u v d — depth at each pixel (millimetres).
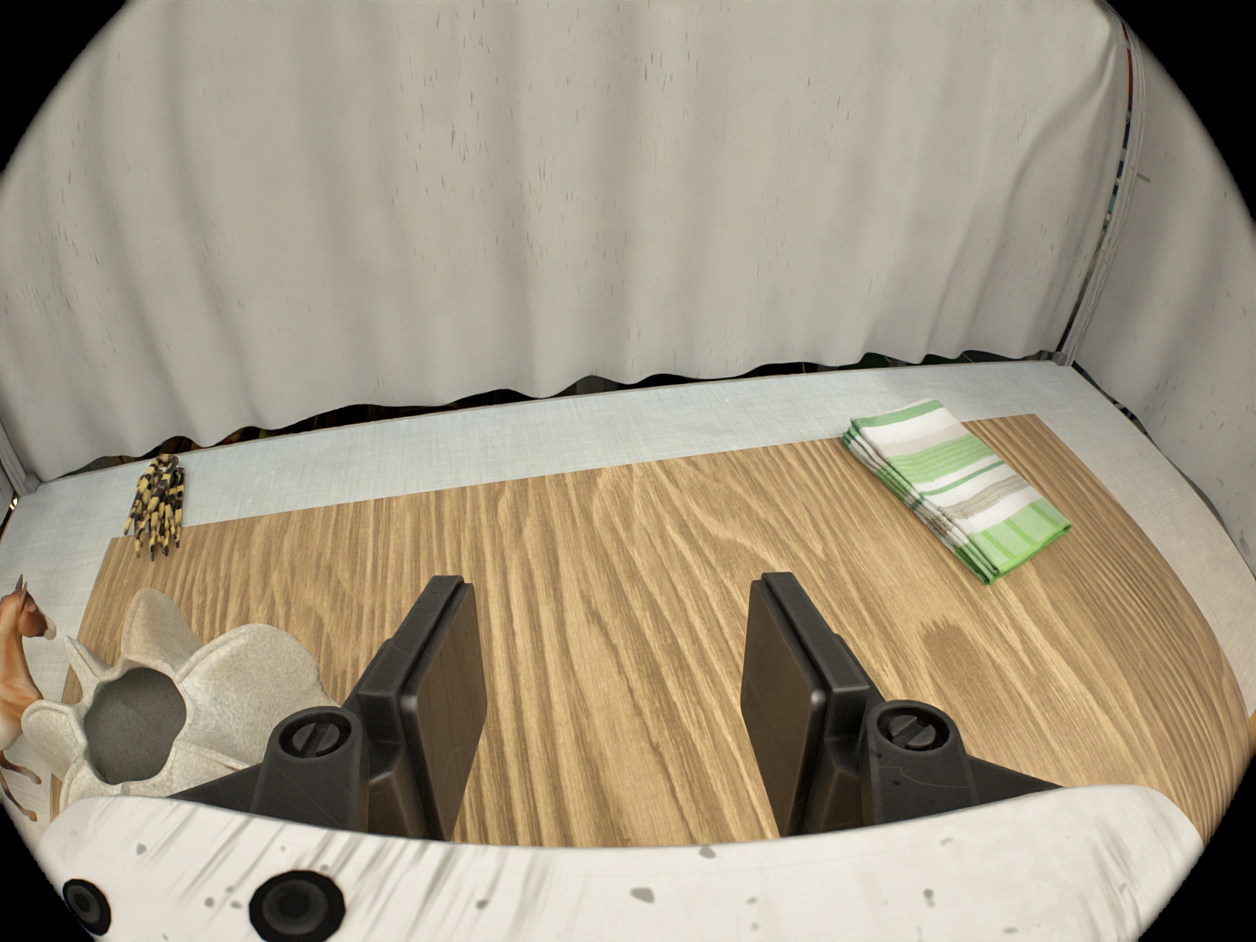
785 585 98
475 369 641
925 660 418
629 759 364
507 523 515
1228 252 435
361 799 56
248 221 462
